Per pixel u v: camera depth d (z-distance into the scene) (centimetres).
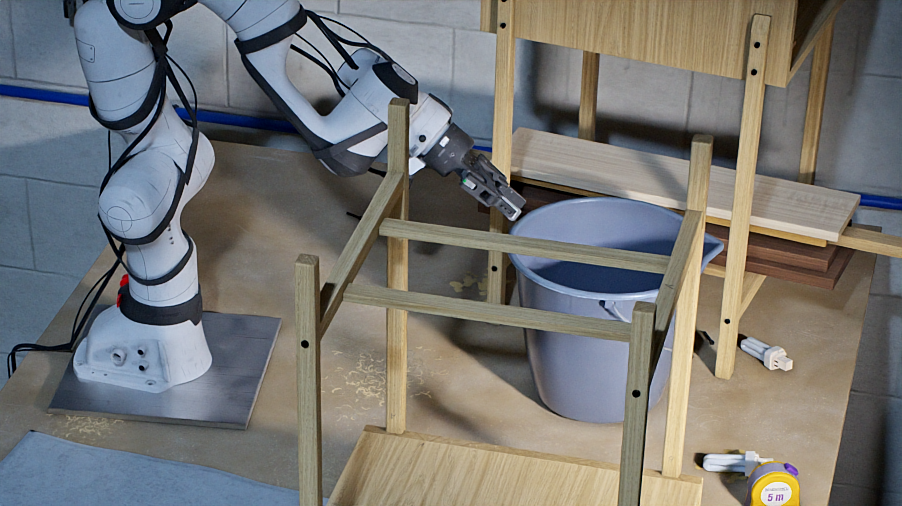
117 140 473.2
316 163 441.0
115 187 353.3
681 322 312.7
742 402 374.3
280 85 349.4
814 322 393.9
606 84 436.2
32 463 360.6
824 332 391.3
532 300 358.6
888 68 419.3
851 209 380.8
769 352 380.5
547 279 376.3
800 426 368.7
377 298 288.1
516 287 403.7
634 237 374.5
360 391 377.4
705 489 355.0
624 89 435.7
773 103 429.1
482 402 374.7
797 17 365.0
